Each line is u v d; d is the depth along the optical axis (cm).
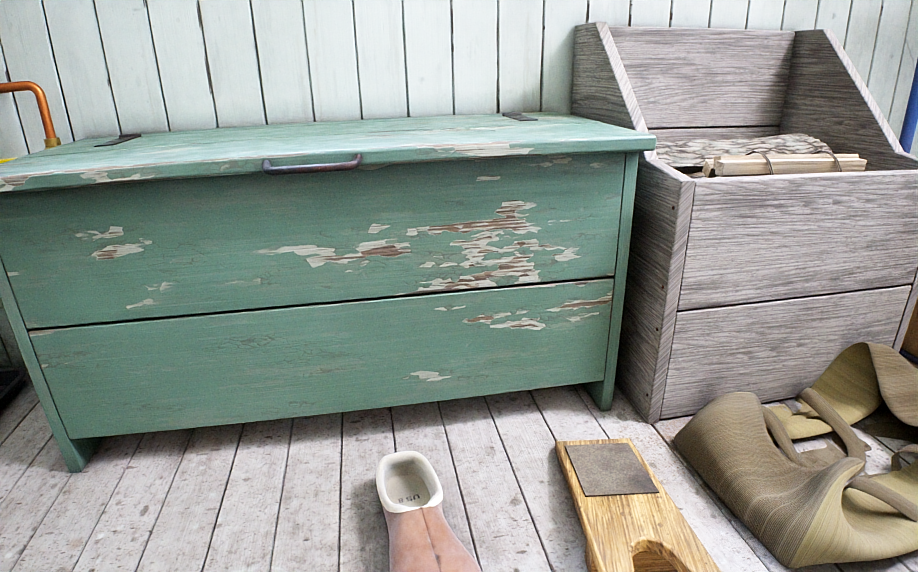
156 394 74.9
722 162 75.1
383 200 69.8
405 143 66.6
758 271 78.4
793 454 75.6
